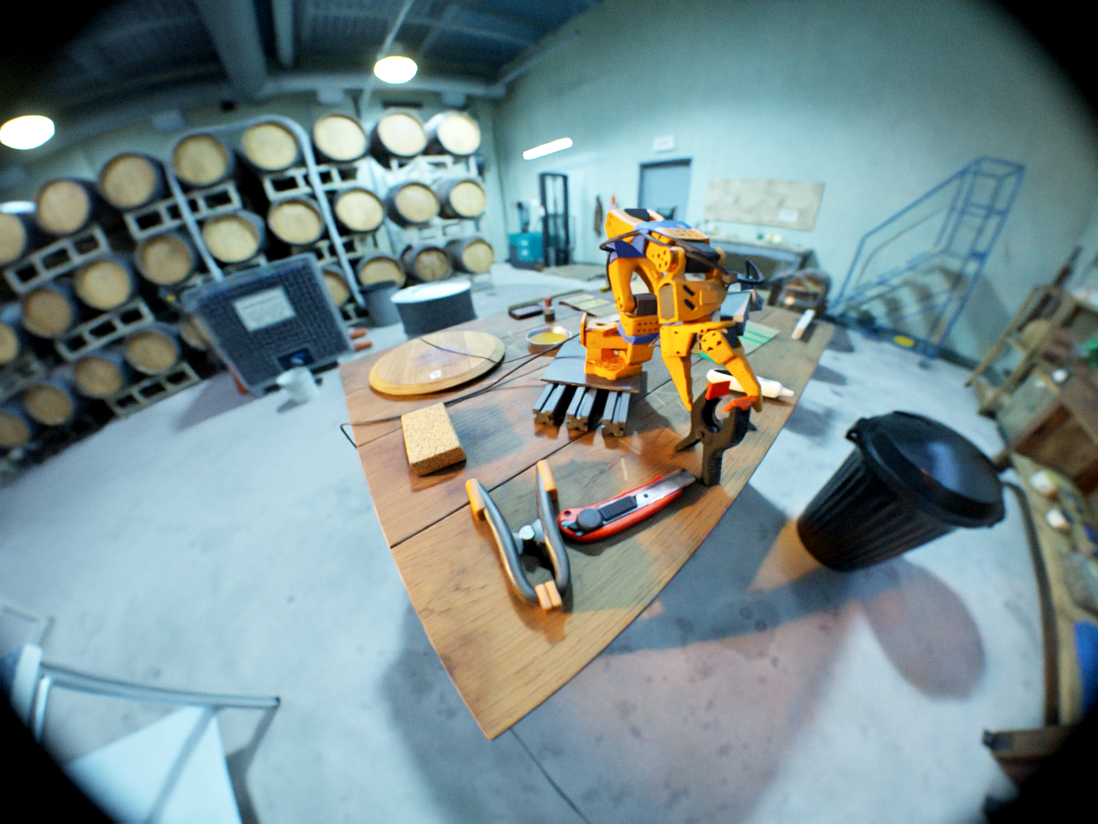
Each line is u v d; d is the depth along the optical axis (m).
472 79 3.702
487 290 4.406
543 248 5.118
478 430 0.373
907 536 0.501
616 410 0.356
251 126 1.539
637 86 2.914
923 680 0.388
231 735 0.363
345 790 0.333
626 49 2.618
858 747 0.324
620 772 0.410
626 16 2.259
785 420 0.354
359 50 2.565
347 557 0.917
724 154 2.777
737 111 2.345
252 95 2.124
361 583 0.838
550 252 5.060
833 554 0.719
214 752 0.239
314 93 2.857
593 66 3.088
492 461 0.326
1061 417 0.516
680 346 0.246
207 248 2.037
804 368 0.472
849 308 2.639
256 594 0.751
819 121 1.841
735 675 0.566
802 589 0.727
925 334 2.079
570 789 0.385
